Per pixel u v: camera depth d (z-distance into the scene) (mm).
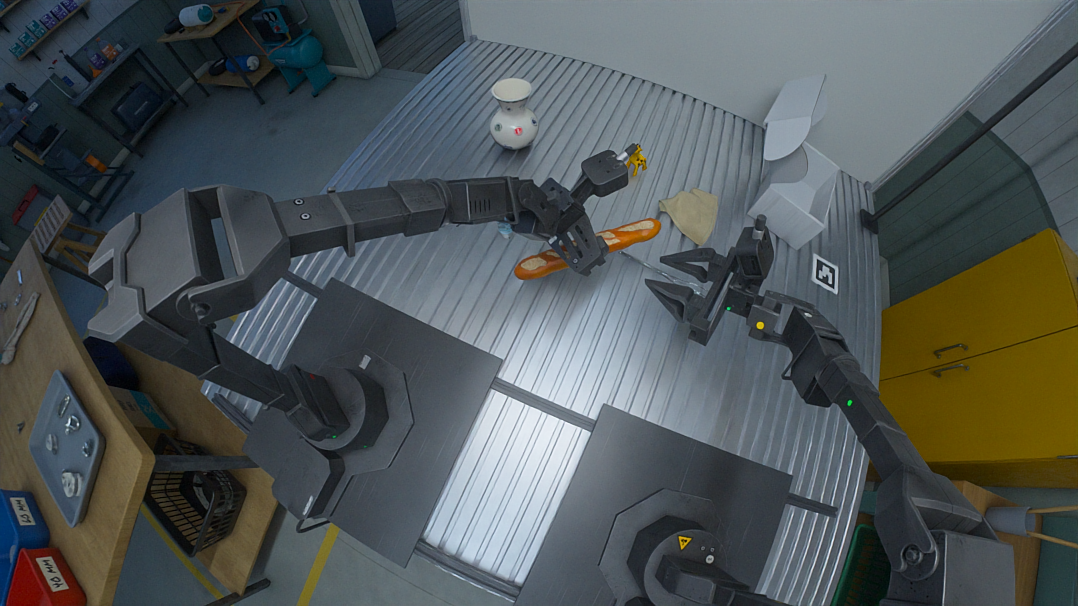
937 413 715
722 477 489
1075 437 285
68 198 1572
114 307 109
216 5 1562
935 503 116
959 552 86
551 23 792
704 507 465
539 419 557
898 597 98
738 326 610
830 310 620
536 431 550
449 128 763
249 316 592
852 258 669
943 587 79
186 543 751
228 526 945
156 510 767
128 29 1448
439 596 1088
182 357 174
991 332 591
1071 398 317
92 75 1361
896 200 603
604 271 650
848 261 670
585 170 389
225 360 222
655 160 737
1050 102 456
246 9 1481
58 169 1351
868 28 438
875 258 673
